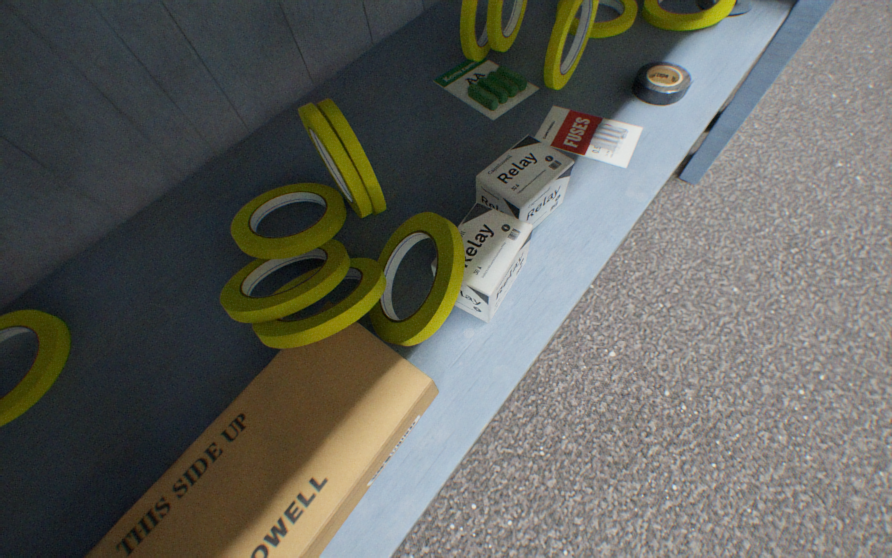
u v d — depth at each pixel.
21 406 0.317
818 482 0.508
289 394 0.260
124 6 0.383
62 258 0.461
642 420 0.564
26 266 0.437
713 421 0.555
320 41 0.565
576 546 0.497
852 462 0.515
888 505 0.489
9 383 0.337
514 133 0.438
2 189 0.387
